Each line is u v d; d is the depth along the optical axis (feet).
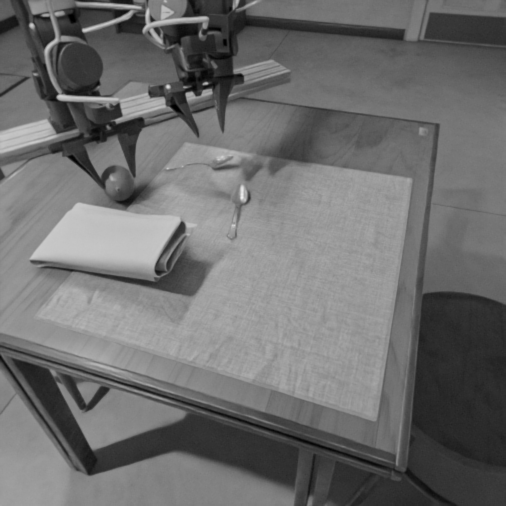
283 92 9.499
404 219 2.661
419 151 3.192
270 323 2.127
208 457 4.156
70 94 2.516
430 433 2.747
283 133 3.395
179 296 2.251
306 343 2.046
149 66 10.489
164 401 1.959
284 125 3.480
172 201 2.805
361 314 2.162
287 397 1.864
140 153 3.207
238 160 3.132
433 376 3.032
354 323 2.124
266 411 1.822
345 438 1.745
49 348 2.048
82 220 2.448
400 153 3.177
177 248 2.253
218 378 1.928
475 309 3.420
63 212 2.739
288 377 1.925
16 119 8.725
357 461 1.769
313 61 10.628
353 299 2.228
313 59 10.711
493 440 2.719
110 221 2.370
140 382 1.921
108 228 2.351
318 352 2.012
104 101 2.222
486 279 5.686
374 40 11.522
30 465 4.129
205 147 3.255
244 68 3.998
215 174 3.013
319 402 1.845
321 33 11.921
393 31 11.421
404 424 1.782
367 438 1.744
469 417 2.827
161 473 4.063
